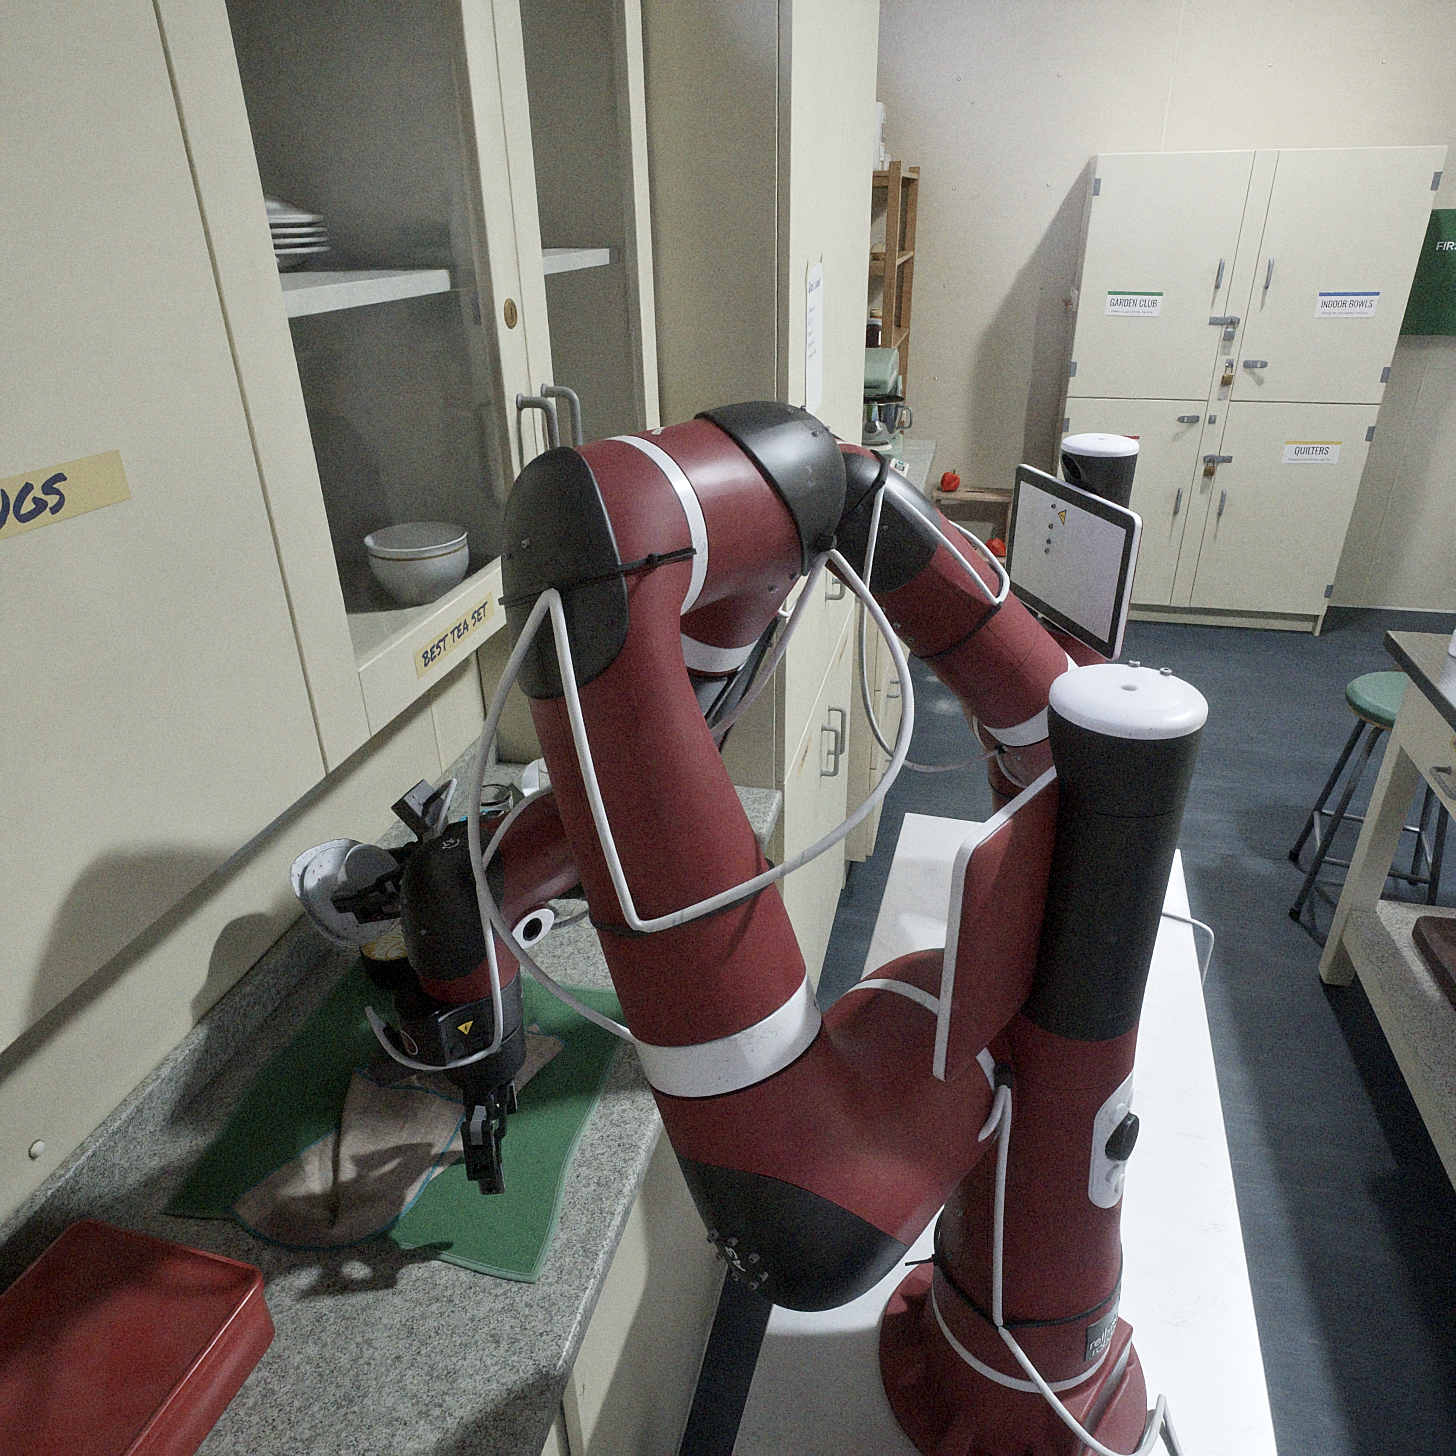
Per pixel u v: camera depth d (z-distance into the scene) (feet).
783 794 5.546
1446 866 9.857
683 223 4.374
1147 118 13.872
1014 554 4.266
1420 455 14.917
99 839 1.824
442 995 2.748
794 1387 2.728
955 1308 2.500
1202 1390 2.706
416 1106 3.543
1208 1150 3.384
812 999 1.896
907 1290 2.917
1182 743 1.767
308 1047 3.858
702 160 4.249
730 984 1.754
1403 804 7.551
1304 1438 5.356
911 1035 2.125
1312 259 12.925
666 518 1.707
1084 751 1.807
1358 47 13.043
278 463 2.196
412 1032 2.736
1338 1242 6.351
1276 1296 6.046
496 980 2.565
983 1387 2.502
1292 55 13.227
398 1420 2.674
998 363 15.660
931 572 2.952
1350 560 15.765
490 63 2.916
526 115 3.160
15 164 1.553
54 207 1.623
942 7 13.843
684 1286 4.832
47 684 1.691
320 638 2.395
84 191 1.673
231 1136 3.493
